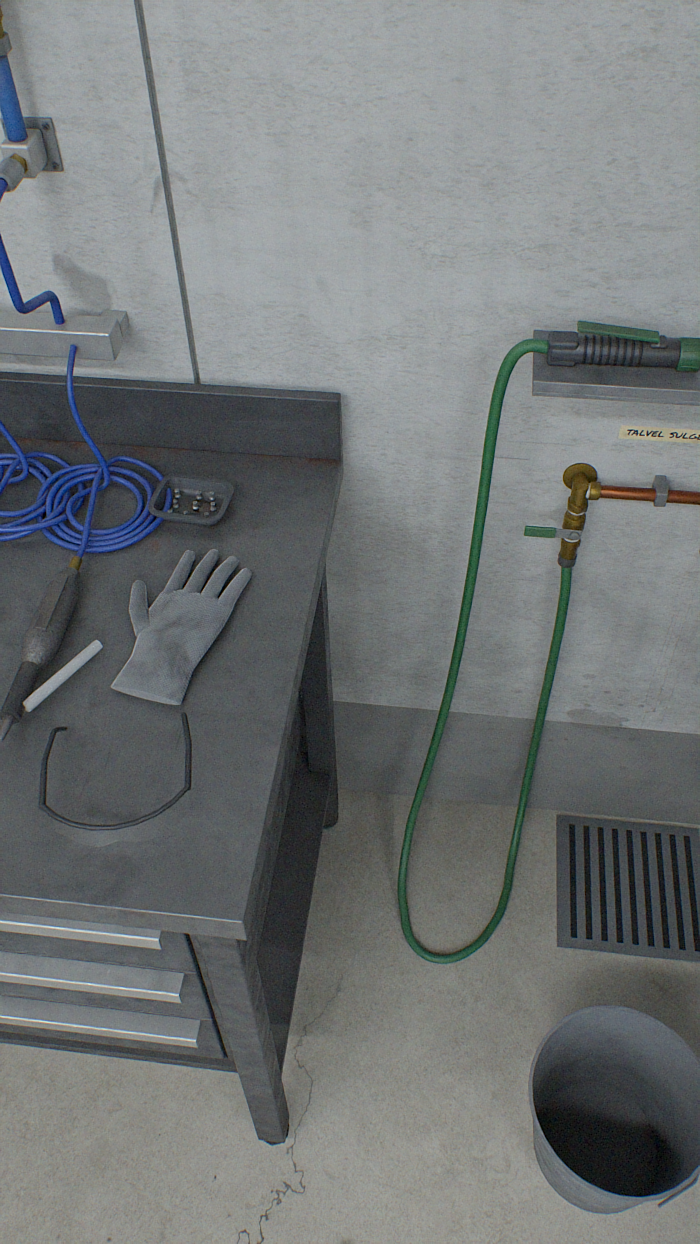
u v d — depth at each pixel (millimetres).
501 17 1009
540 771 1968
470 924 1905
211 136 1133
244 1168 1635
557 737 1880
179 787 1057
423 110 1084
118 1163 1643
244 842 1013
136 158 1162
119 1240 1571
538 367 1207
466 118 1085
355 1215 1589
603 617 1628
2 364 1403
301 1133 1669
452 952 1869
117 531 1305
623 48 1016
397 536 1552
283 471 1391
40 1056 1757
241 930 970
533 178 1123
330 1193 1610
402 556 1582
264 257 1234
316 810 1843
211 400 1355
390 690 1838
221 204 1191
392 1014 1796
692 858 1985
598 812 2050
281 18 1035
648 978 1832
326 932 1899
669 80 1032
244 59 1068
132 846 1012
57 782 1063
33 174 1138
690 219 1135
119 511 1342
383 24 1027
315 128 1112
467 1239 1565
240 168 1156
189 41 1062
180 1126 1678
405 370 1329
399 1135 1664
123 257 1258
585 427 1360
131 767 1074
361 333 1296
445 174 1132
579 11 997
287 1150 1652
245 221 1203
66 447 1433
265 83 1084
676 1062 1549
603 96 1051
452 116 1085
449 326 1273
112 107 1123
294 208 1183
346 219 1185
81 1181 1626
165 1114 1691
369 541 1567
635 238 1159
